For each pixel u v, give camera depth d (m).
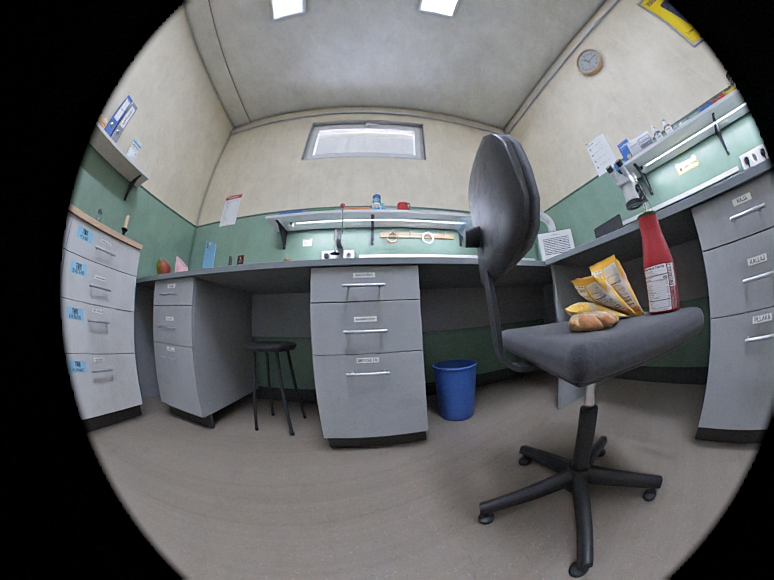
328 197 1.517
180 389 0.494
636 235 0.543
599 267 0.397
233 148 1.316
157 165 0.451
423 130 1.850
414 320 0.858
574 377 0.201
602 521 0.182
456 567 0.199
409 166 1.729
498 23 0.787
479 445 0.750
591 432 0.328
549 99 1.315
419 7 0.675
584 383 0.201
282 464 0.531
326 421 0.707
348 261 0.808
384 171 1.665
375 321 0.819
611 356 0.187
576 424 0.702
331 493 0.446
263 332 1.228
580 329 0.279
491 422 0.947
